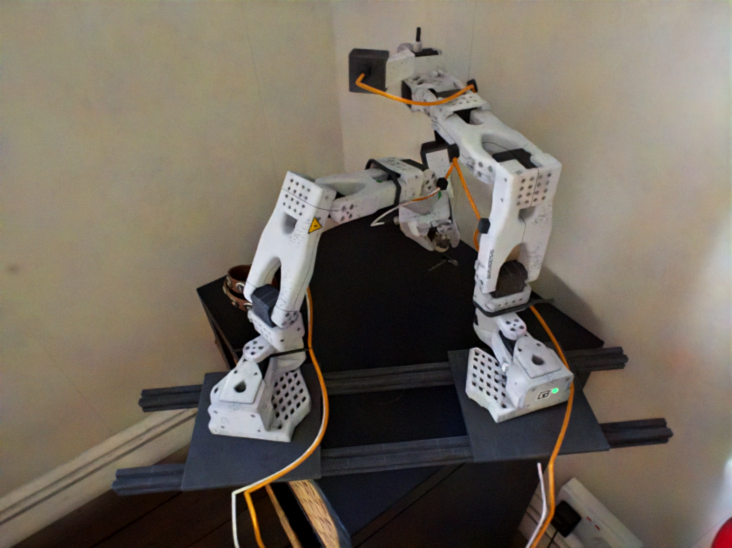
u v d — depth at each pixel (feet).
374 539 1.604
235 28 2.747
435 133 2.011
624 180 1.843
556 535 3.330
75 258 2.932
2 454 3.390
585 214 2.060
